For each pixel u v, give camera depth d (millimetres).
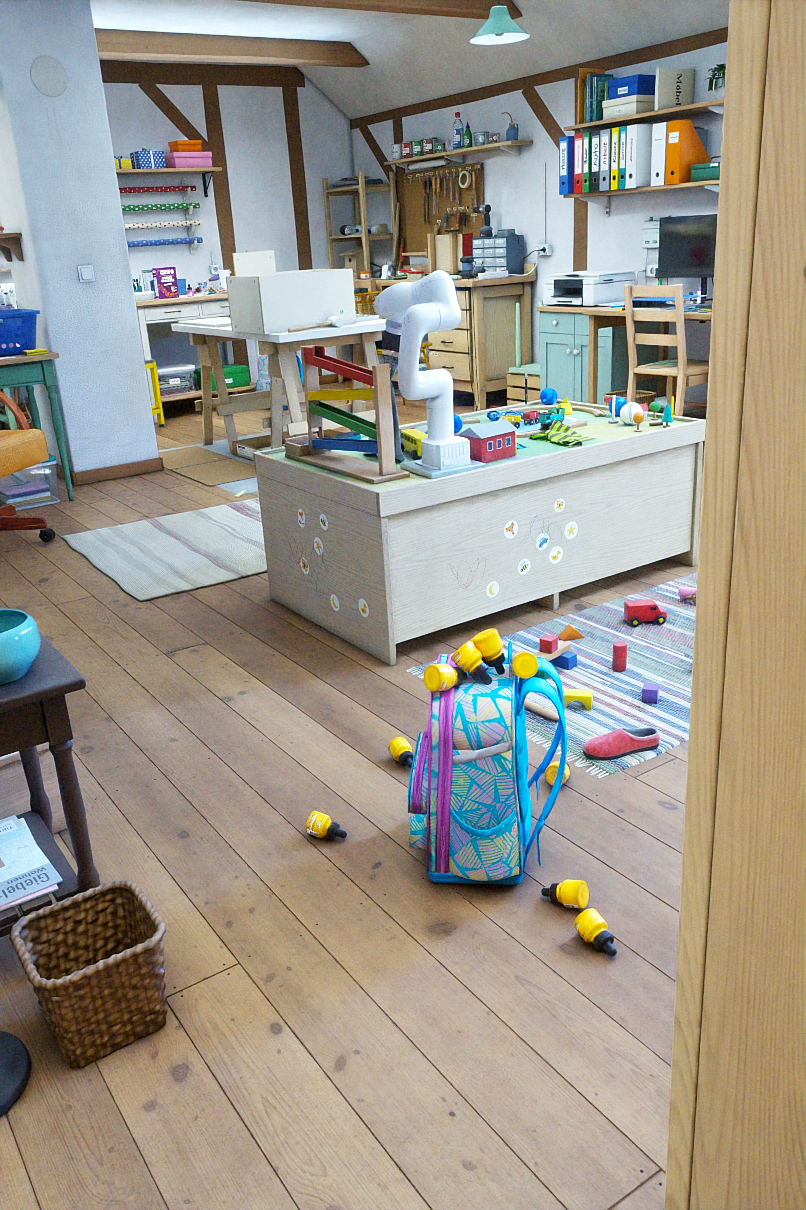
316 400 3180
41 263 5058
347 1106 1455
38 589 3799
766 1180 593
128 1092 1503
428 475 2906
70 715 2743
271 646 3123
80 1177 1371
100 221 5163
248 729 2599
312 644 3118
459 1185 1324
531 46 6100
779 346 446
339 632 3151
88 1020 1527
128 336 5403
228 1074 1524
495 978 1683
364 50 7077
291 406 5215
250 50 6696
